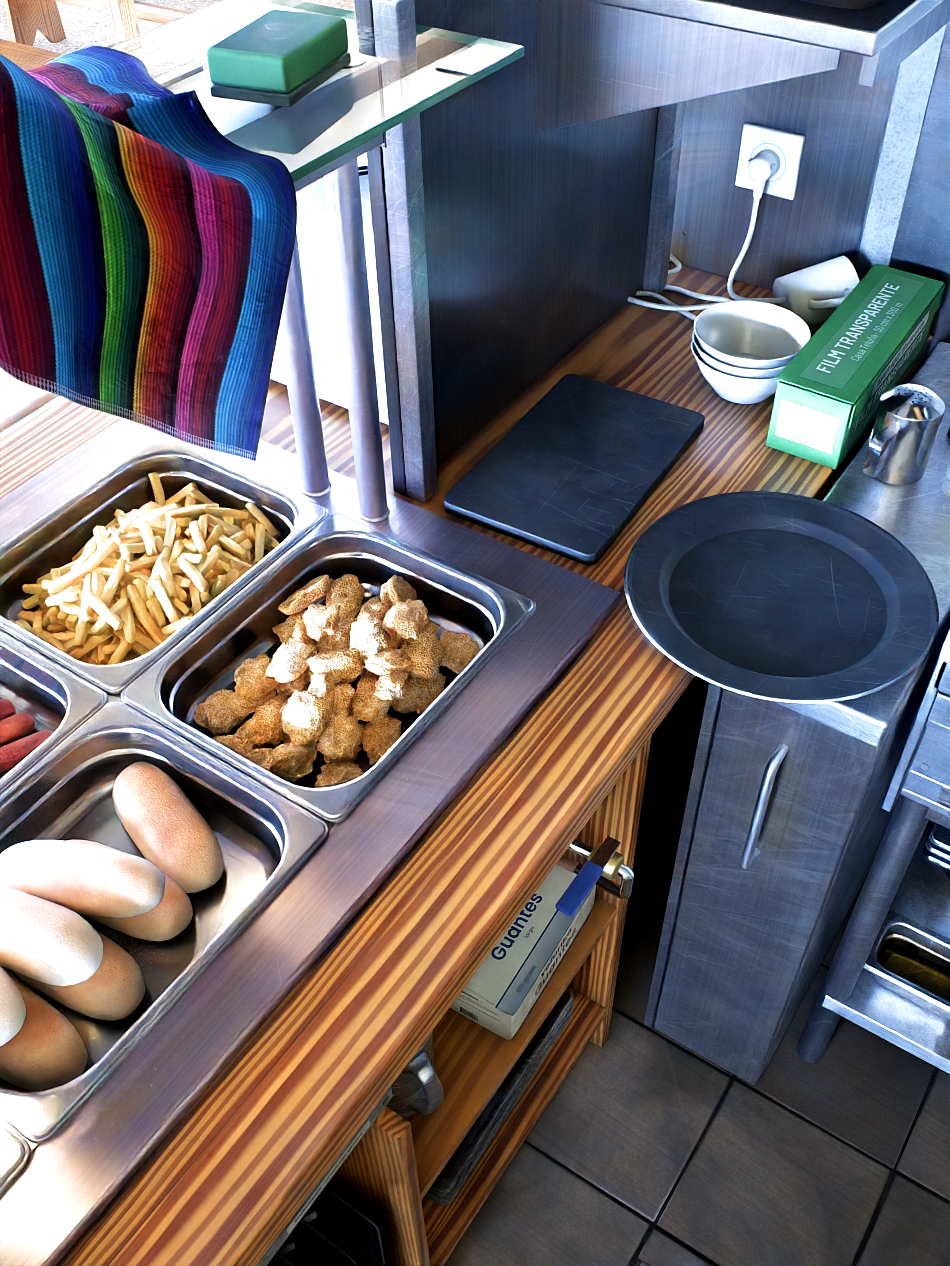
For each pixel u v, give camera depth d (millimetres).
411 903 937
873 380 1298
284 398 1452
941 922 1703
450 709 1067
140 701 1072
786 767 1188
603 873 1220
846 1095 1726
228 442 790
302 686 1124
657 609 1153
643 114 1424
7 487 1335
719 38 1016
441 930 919
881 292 1433
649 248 1582
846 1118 1701
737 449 1362
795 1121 1700
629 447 1342
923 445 1270
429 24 1016
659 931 1929
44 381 622
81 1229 756
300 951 895
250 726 1090
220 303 727
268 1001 865
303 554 1225
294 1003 877
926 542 1240
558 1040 1660
